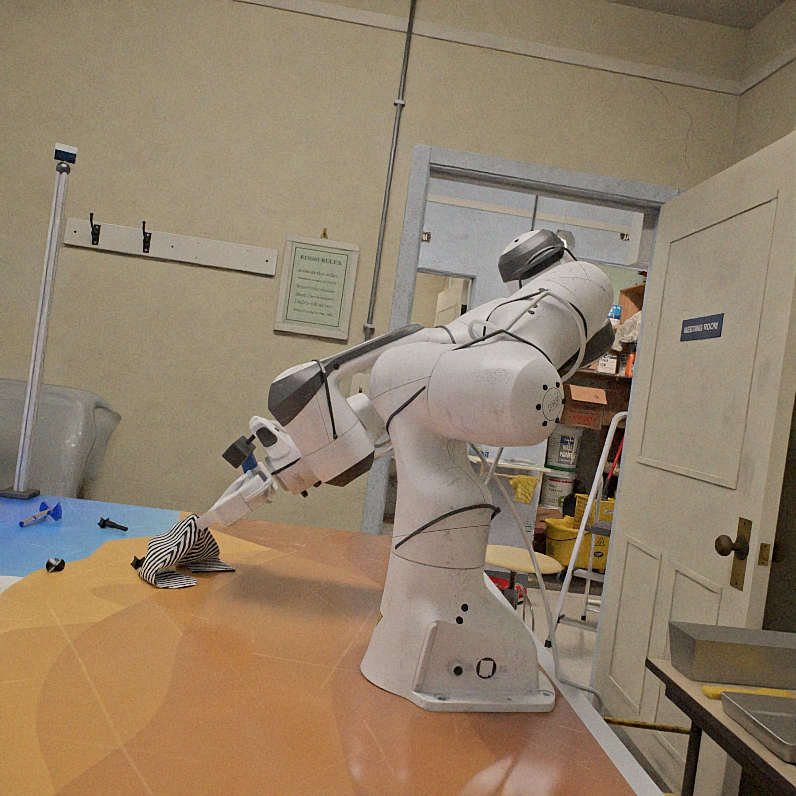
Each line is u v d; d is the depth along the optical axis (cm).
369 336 260.6
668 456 236.7
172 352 256.0
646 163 271.8
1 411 235.8
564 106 268.2
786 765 115.8
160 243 252.9
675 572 220.4
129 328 254.3
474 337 92.8
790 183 188.6
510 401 74.5
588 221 499.0
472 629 79.8
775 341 185.5
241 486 111.1
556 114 268.0
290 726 68.8
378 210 262.2
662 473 239.4
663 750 213.7
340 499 263.1
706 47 273.2
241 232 257.5
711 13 267.1
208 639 87.5
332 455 100.9
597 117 269.6
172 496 257.1
